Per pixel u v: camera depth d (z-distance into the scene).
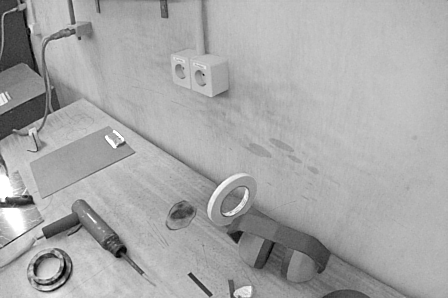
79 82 1.391
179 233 0.694
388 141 0.458
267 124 0.646
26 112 1.249
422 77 0.365
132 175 0.865
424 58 0.349
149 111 0.991
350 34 0.420
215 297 0.559
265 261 0.568
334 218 0.628
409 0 0.322
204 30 0.640
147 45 0.822
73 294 0.553
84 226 0.678
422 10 0.315
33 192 0.812
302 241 0.459
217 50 0.644
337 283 0.562
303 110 0.561
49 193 0.805
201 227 0.707
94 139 1.023
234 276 0.597
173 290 0.573
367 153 0.500
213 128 0.788
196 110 0.803
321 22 0.445
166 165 0.897
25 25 1.874
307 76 0.518
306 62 0.505
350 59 0.442
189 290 0.573
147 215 0.741
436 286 0.483
